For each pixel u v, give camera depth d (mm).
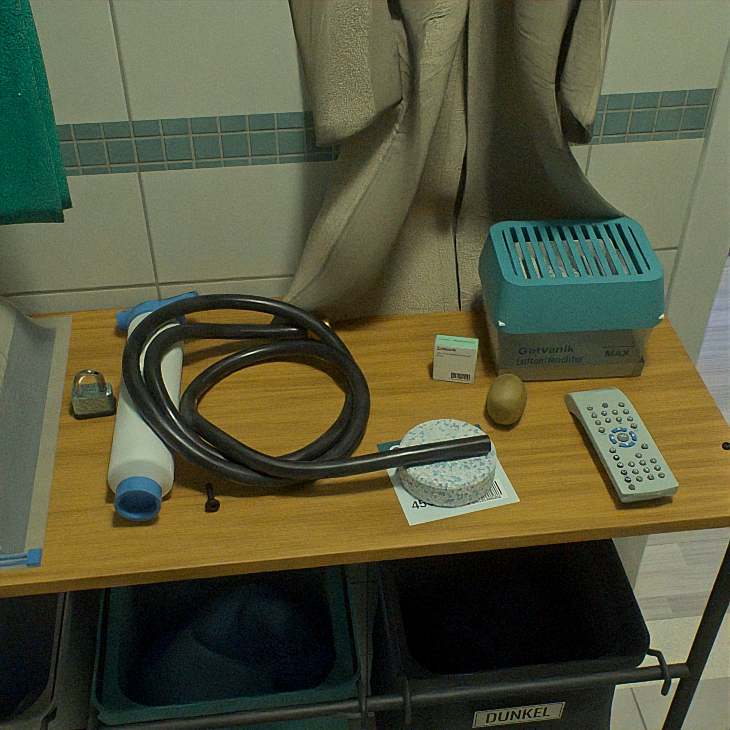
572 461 1004
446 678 1144
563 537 942
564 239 1116
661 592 2080
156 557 913
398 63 961
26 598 1430
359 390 1036
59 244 1141
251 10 996
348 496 968
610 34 1059
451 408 1061
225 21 1000
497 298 1028
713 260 1252
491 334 1122
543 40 930
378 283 1171
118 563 907
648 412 1057
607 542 1299
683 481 984
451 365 1078
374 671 1536
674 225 1228
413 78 982
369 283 1091
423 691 1118
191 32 1003
